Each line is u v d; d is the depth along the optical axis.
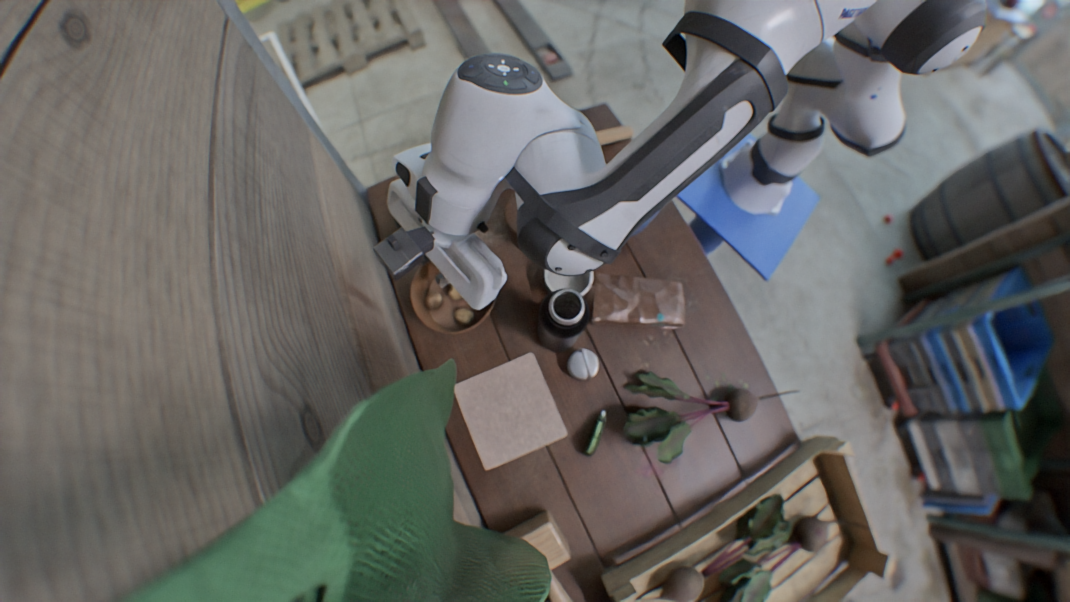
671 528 0.556
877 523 1.280
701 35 0.207
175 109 0.183
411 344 0.652
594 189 0.265
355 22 1.924
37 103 0.076
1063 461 0.824
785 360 1.512
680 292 0.669
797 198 0.790
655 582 0.518
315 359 0.290
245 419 0.175
